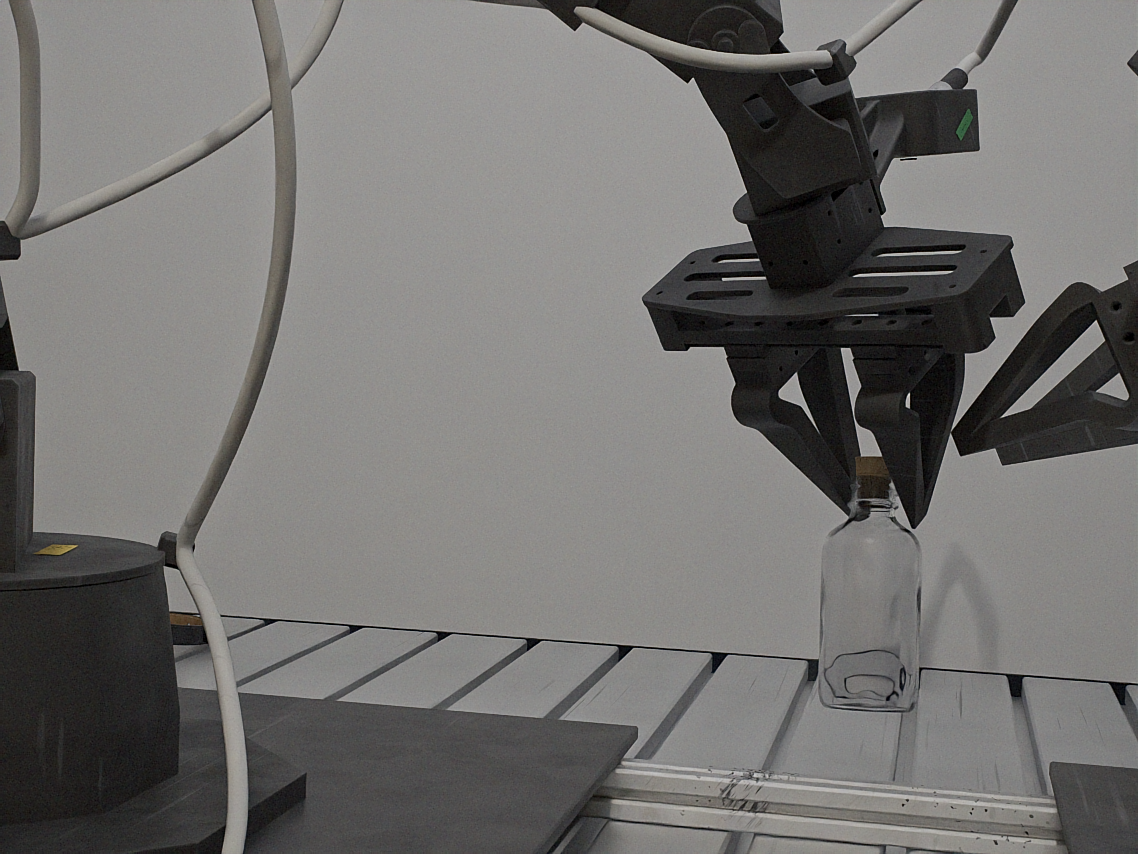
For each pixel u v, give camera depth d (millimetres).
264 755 595
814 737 807
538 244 1028
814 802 637
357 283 1054
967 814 626
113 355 1091
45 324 1100
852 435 700
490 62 1030
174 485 1086
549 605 1037
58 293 1097
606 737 679
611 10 583
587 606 1032
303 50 570
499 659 977
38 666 504
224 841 488
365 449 1058
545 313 1029
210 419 1079
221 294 1073
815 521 1000
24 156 515
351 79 1049
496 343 1037
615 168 1016
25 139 513
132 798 536
